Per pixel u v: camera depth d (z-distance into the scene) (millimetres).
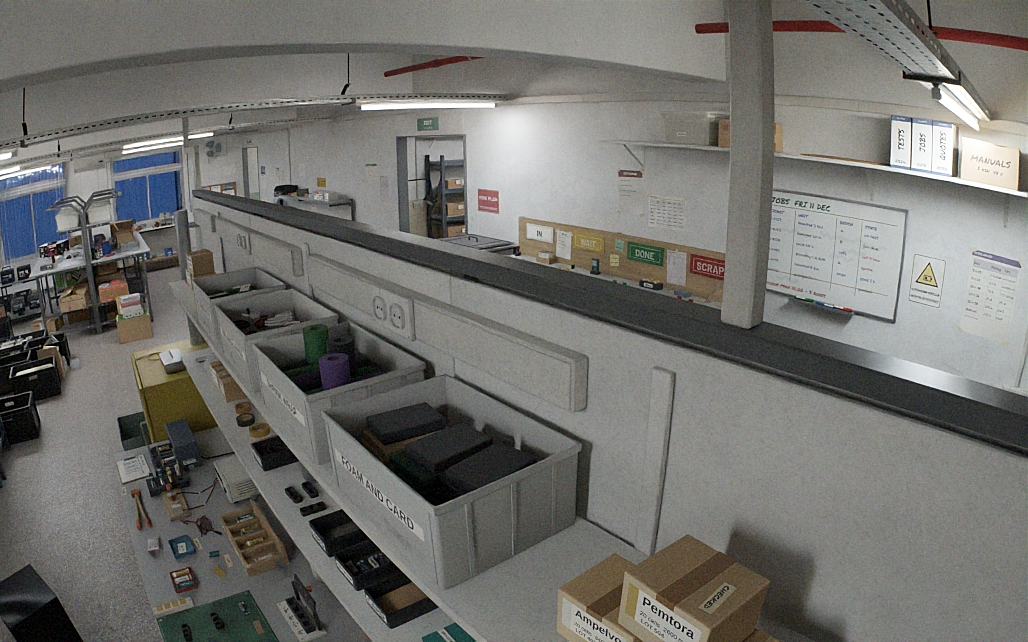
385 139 6357
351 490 900
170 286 2305
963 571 440
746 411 643
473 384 1060
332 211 7615
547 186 4584
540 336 895
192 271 2134
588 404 843
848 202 2811
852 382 534
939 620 460
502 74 4707
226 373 2066
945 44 2147
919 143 2209
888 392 503
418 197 8728
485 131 5020
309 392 1098
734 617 482
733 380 650
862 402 573
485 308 987
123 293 6708
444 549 706
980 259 2279
